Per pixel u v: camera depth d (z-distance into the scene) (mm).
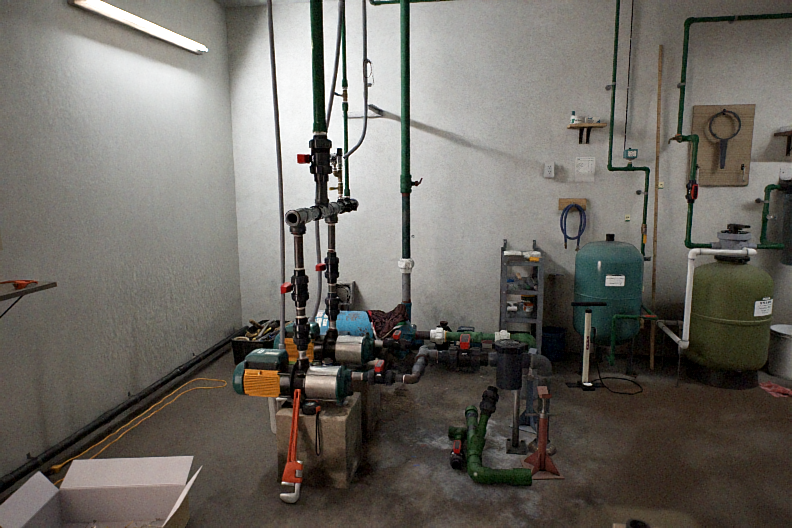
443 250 4357
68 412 2793
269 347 4046
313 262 4550
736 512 2291
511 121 4121
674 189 4010
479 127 4165
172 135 3654
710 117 3881
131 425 3120
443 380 3760
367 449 2832
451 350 2790
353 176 4382
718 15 3790
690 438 2924
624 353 4254
